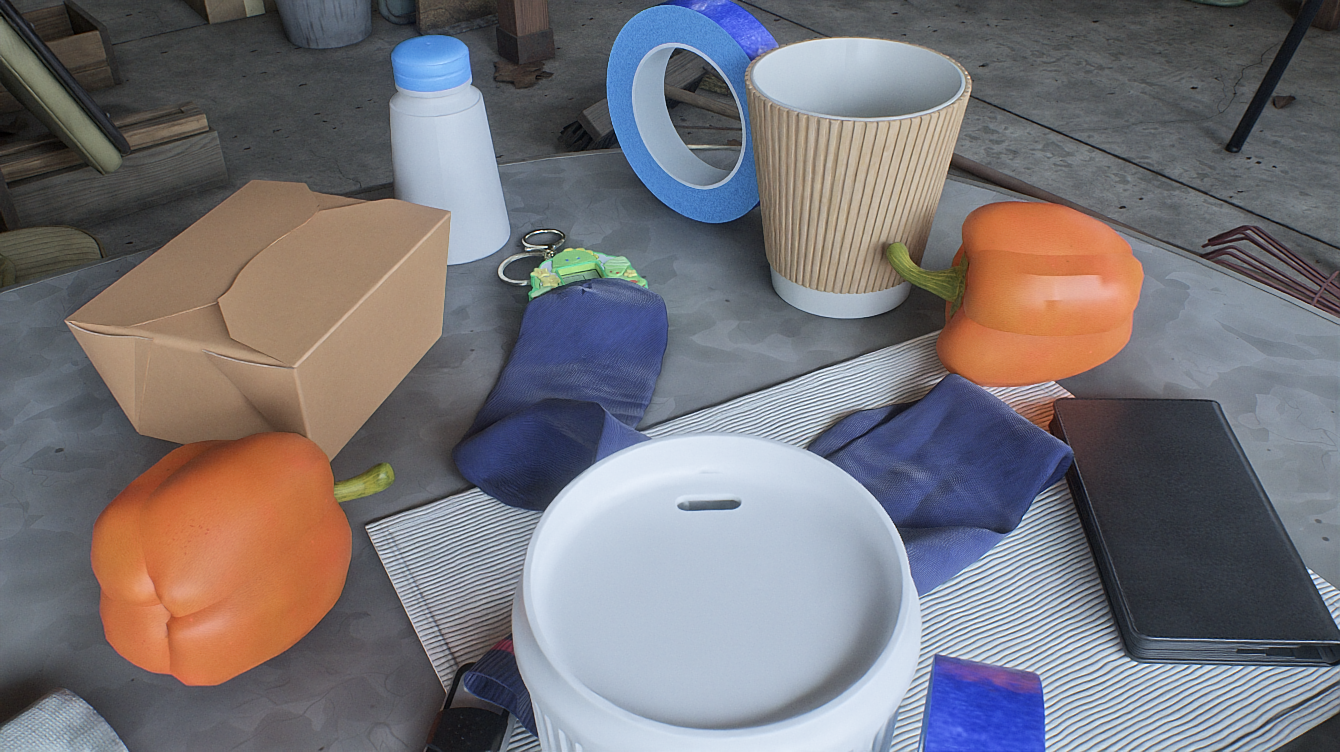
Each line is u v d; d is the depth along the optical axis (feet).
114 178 7.440
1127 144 8.210
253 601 1.273
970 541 1.479
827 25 10.110
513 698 1.312
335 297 1.648
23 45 6.247
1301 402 1.784
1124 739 1.300
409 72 1.973
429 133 2.011
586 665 0.851
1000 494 1.588
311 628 1.410
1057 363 1.739
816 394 1.803
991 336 1.722
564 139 8.028
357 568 1.534
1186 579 1.427
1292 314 1.973
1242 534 1.487
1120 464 1.596
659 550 0.942
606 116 7.890
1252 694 1.346
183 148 7.624
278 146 8.366
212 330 1.594
